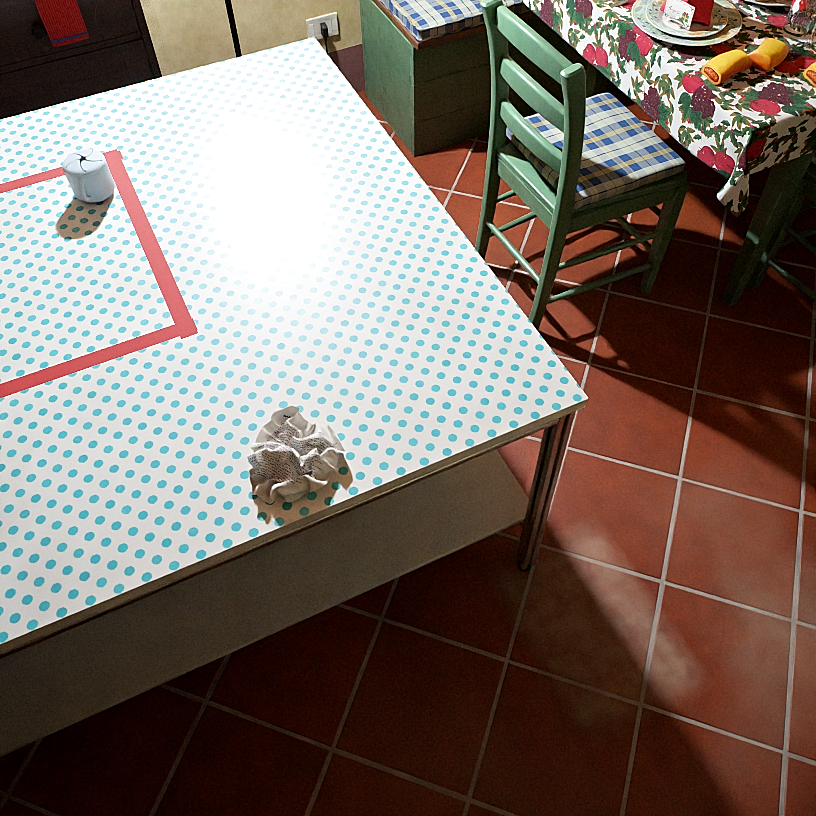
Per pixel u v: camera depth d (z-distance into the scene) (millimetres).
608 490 2085
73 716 1543
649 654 1833
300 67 1986
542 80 2913
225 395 1390
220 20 2702
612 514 2044
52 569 1202
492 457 1877
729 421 2208
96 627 1647
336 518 1788
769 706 1760
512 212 2727
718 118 1810
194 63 2773
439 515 1789
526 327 1473
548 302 2313
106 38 2147
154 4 2570
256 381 1407
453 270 1562
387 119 3020
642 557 1973
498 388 1391
